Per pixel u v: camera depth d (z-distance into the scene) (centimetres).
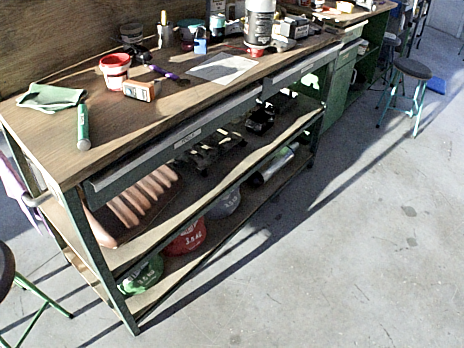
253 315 129.0
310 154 190.7
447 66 376.7
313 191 185.2
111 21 103.6
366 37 253.7
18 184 64.8
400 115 258.8
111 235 96.1
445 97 299.1
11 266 87.4
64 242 130.8
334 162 205.7
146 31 118.2
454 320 124.6
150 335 119.2
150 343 116.7
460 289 137.0
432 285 139.6
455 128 253.1
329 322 127.2
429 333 120.9
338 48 138.9
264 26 98.5
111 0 99.0
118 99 83.8
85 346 111.9
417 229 166.5
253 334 122.7
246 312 129.9
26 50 83.5
